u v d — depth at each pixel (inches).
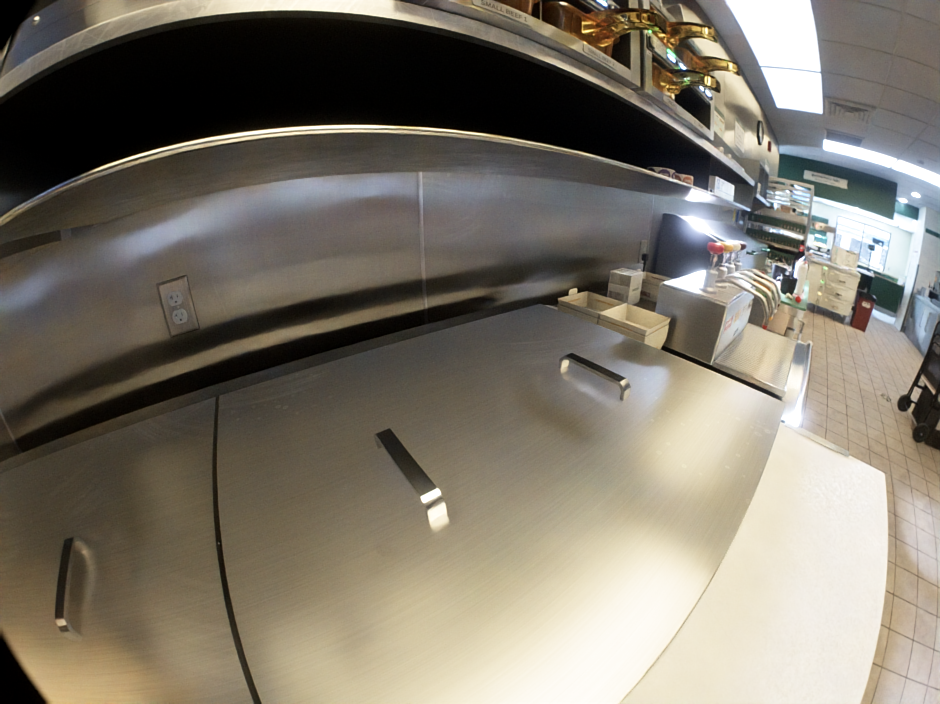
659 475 12.79
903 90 30.48
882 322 166.00
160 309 17.89
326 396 17.63
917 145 50.38
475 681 5.92
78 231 10.76
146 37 3.32
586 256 49.56
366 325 31.13
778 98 87.24
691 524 10.32
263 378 22.43
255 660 5.10
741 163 44.02
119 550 5.98
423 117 23.74
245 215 20.60
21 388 7.92
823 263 152.70
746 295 32.20
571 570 9.15
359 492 11.79
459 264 35.70
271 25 6.27
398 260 31.01
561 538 10.32
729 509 10.64
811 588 7.35
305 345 27.66
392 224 29.28
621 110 19.30
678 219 57.97
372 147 12.59
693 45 18.41
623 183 34.97
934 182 64.53
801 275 49.21
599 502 11.71
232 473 11.50
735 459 13.17
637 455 14.00
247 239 21.37
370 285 30.03
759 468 12.40
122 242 14.08
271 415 15.59
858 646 4.06
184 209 17.03
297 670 5.29
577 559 9.52
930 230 106.23
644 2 13.46
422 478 11.50
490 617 7.72
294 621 6.65
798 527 10.18
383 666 6.03
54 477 6.57
